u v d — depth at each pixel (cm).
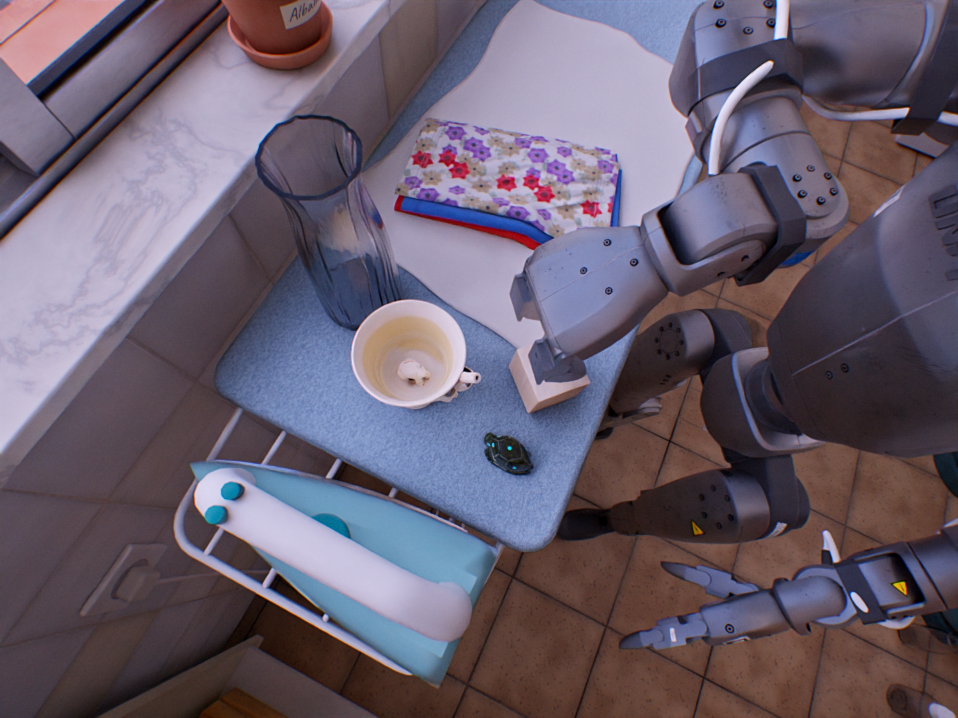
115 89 41.8
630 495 130.4
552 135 59.7
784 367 50.9
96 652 63.6
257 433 78.6
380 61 63.3
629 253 31.7
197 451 64.5
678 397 141.0
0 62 33.9
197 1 45.1
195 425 61.4
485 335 50.1
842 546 129.7
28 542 44.9
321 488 40.6
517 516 44.2
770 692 116.7
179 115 43.2
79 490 47.9
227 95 44.3
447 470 45.2
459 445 46.1
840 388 43.7
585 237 33.6
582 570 123.2
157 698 71.0
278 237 59.9
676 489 71.3
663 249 30.0
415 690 112.0
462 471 45.3
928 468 138.7
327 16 46.3
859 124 183.6
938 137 37.0
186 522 70.2
